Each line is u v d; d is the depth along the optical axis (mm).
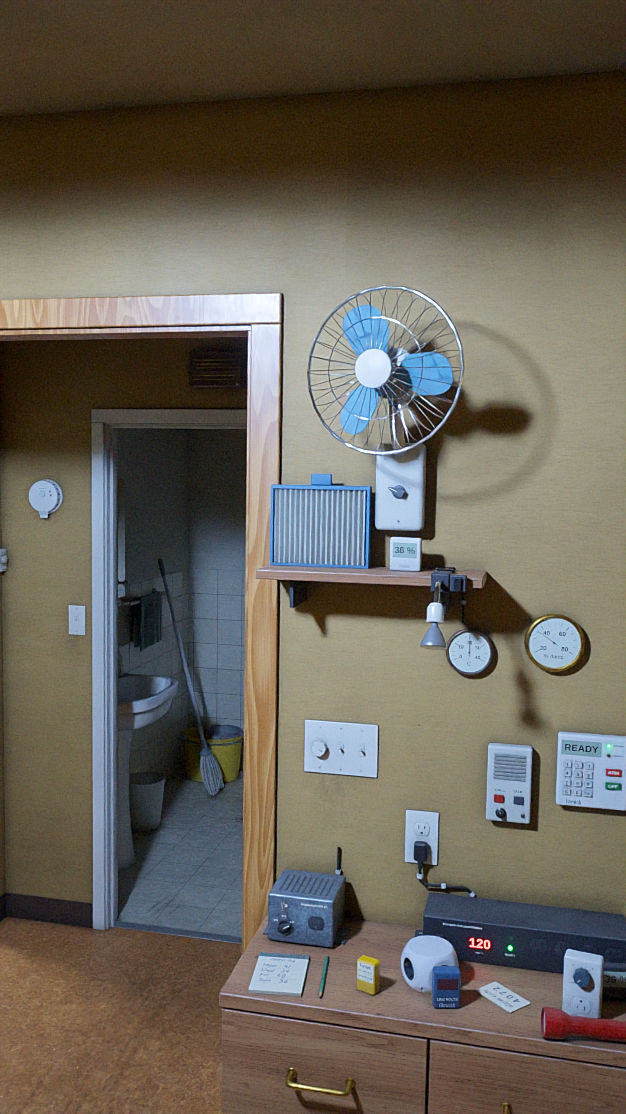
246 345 3501
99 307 2115
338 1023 1750
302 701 2094
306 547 2006
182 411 3562
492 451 1960
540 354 1923
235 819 5032
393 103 1950
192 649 5891
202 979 3458
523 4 1594
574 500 1930
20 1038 3085
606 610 1933
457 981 1752
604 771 1935
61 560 3738
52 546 3742
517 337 1931
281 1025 1776
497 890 2029
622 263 1875
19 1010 3243
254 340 2041
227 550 5789
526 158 1900
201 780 5618
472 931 1920
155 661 5391
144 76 1914
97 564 3689
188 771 5677
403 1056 1727
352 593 2050
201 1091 2838
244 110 2021
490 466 1963
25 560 3774
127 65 1862
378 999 1786
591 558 1932
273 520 2016
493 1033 1686
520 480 1952
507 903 2001
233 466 5739
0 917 3873
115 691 3785
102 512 3668
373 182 1972
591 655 1947
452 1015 1738
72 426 3683
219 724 5890
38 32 1726
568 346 1910
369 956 1944
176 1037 3104
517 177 1907
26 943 3697
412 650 2030
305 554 2007
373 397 1810
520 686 1984
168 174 2070
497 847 2022
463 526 1985
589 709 1956
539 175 1897
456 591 1830
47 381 3692
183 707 5854
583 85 1866
